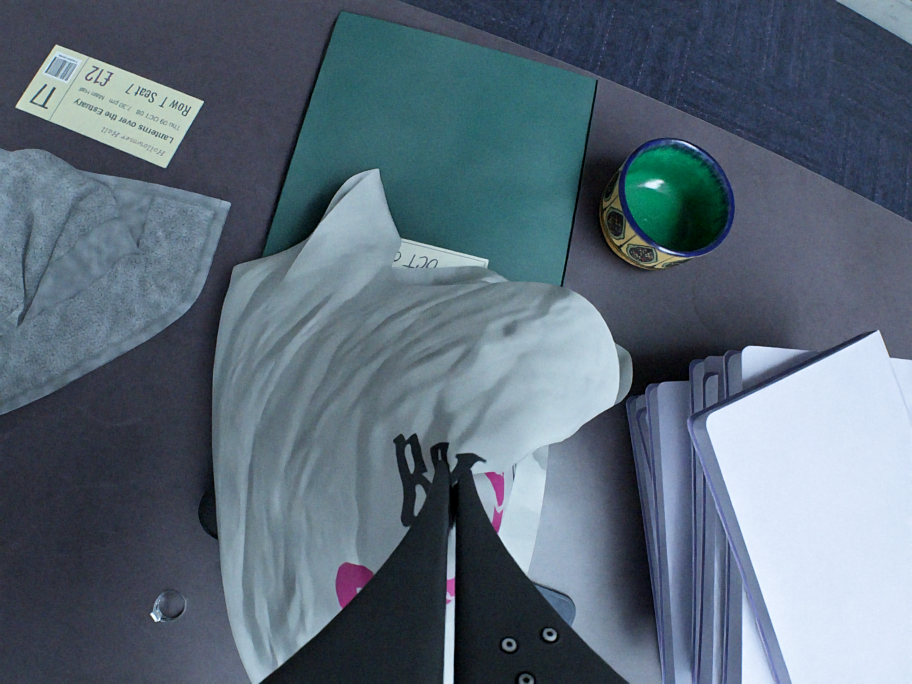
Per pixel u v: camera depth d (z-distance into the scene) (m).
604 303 0.407
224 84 0.397
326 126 0.382
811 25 1.589
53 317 0.355
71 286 0.359
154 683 0.334
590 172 0.421
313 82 0.405
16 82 0.379
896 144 1.564
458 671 0.091
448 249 0.379
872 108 1.572
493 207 0.387
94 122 0.381
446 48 0.401
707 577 0.301
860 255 0.442
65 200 0.344
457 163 0.389
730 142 0.441
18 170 0.336
